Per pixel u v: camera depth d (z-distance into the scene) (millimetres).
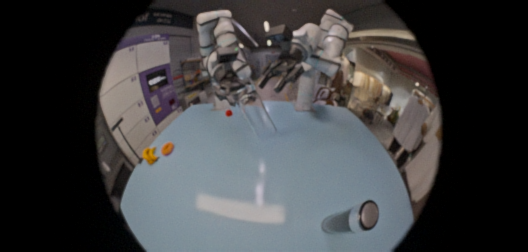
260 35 3657
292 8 1122
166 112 823
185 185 265
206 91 2301
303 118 666
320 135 520
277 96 3566
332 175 321
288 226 194
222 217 205
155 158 309
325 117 690
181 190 242
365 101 2834
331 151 422
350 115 751
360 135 512
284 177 334
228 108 778
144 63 272
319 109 802
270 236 170
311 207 235
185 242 86
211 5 652
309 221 198
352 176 298
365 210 78
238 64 417
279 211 235
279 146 459
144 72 327
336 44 256
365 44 861
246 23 2089
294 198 268
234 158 399
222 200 253
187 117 705
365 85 2262
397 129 571
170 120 908
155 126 651
